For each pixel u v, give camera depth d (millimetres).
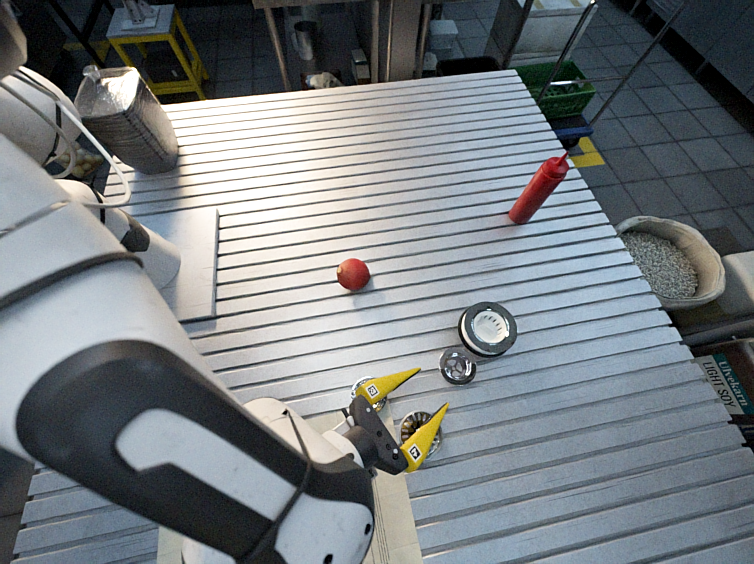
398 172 826
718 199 1903
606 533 495
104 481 128
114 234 527
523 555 482
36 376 123
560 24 1761
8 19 174
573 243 746
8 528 1161
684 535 496
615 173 1986
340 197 786
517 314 655
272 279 683
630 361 615
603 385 595
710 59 2293
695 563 481
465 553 482
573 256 721
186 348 166
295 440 256
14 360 122
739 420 690
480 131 899
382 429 422
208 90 2293
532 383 594
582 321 651
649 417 582
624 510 509
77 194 472
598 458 541
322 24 2268
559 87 2076
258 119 914
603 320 665
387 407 572
